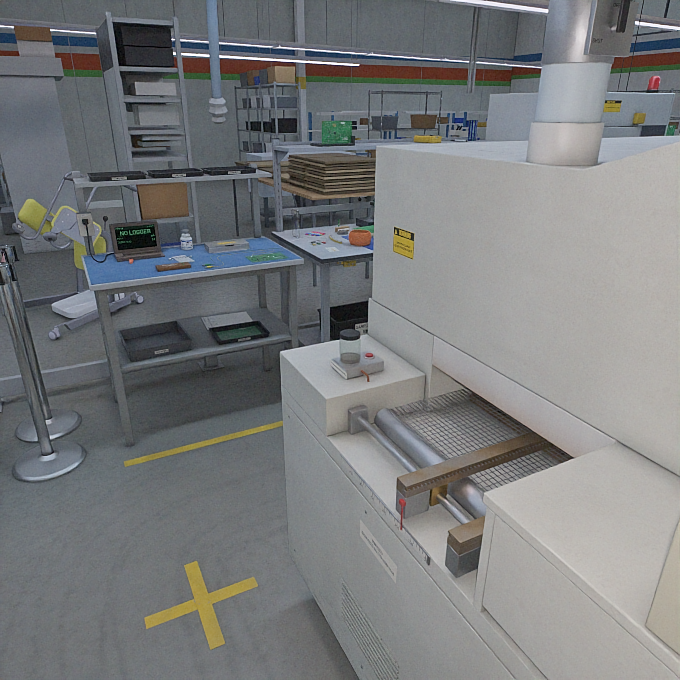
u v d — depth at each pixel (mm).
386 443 1264
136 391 3378
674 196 783
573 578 689
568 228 958
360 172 5029
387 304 1572
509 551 796
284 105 11541
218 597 1957
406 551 1084
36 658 1740
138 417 3094
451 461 1119
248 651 1763
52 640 1799
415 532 1066
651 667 606
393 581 1165
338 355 1566
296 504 1707
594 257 921
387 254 1521
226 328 3119
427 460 1202
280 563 2103
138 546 2184
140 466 2671
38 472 2582
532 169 1006
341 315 3777
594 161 983
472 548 932
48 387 3260
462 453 1310
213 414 3125
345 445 1341
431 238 1324
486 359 1222
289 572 2063
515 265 1089
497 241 1122
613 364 926
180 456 2748
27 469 2601
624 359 905
